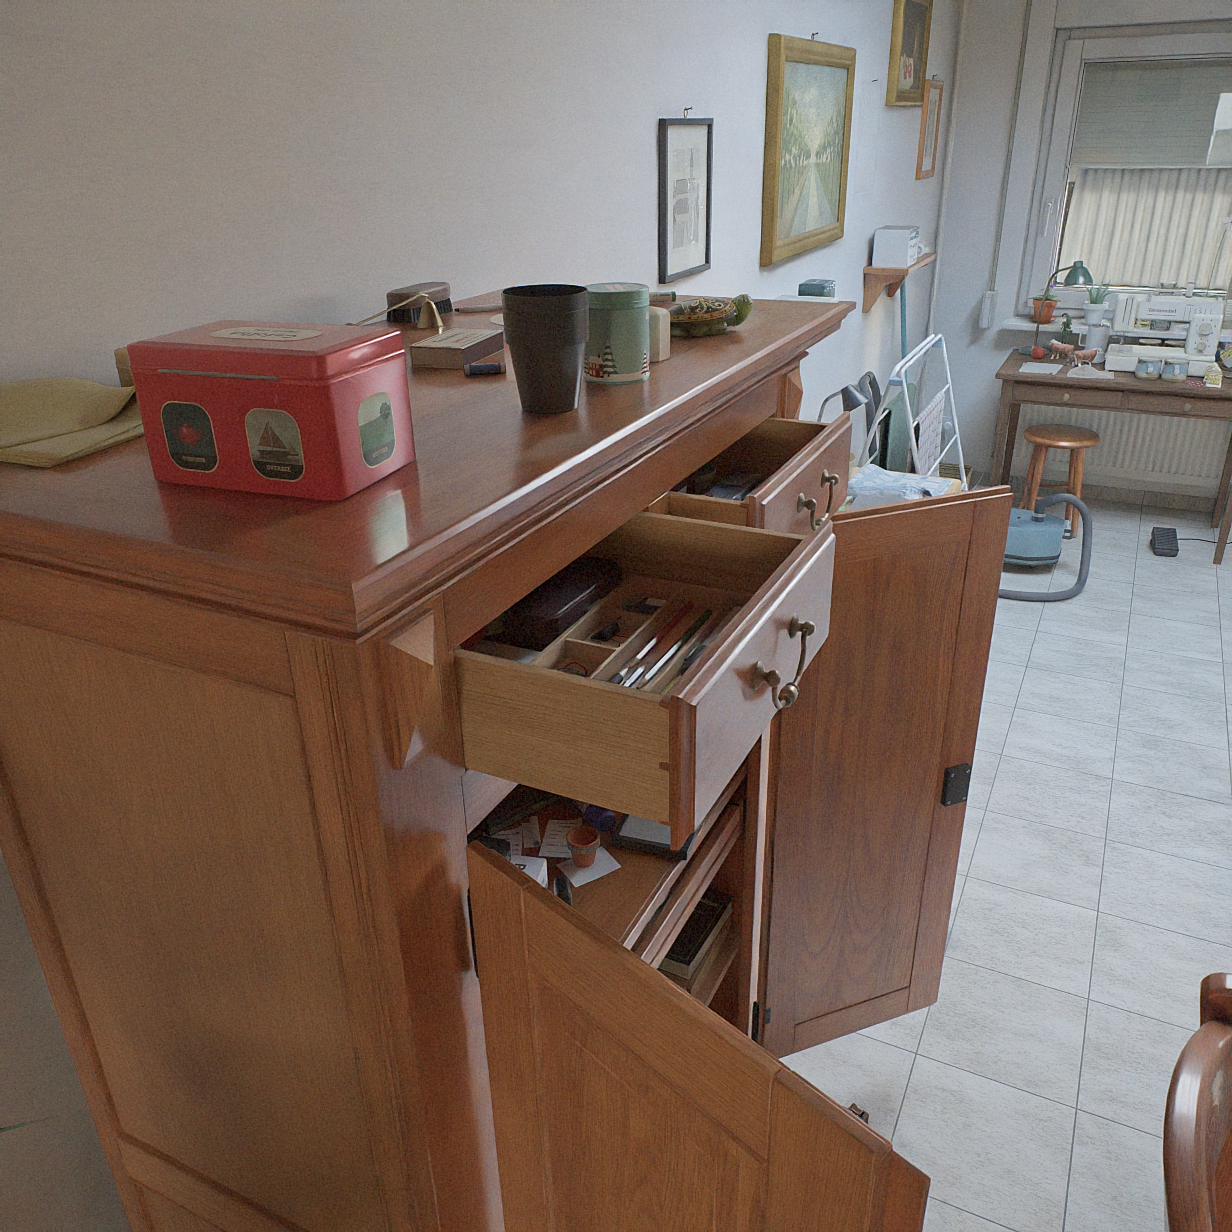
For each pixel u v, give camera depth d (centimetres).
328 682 69.6
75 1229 125.6
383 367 73.2
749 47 250.7
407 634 70.5
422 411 93.2
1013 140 467.9
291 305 131.1
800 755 163.2
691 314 121.9
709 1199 71.2
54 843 96.8
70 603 79.4
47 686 86.5
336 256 136.8
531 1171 92.2
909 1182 58.4
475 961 87.5
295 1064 92.8
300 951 85.1
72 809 92.8
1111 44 448.7
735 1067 63.9
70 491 74.3
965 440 532.3
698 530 102.5
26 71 96.3
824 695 160.4
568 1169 87.0
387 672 69.7
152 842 88.8
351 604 58.5
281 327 75.8
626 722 72.8
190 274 116.6
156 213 111.3
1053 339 465.0
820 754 165.1
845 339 380.0
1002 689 345.7
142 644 77.3
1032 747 313.6
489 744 79.8
